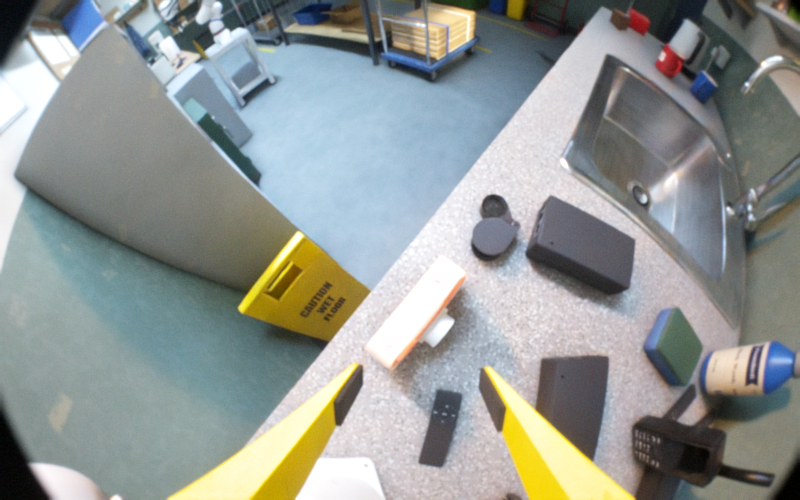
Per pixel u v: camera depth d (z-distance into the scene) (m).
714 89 0.301
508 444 0.053
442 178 1.367
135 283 0.317
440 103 1.596
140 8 1.122
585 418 0.160
